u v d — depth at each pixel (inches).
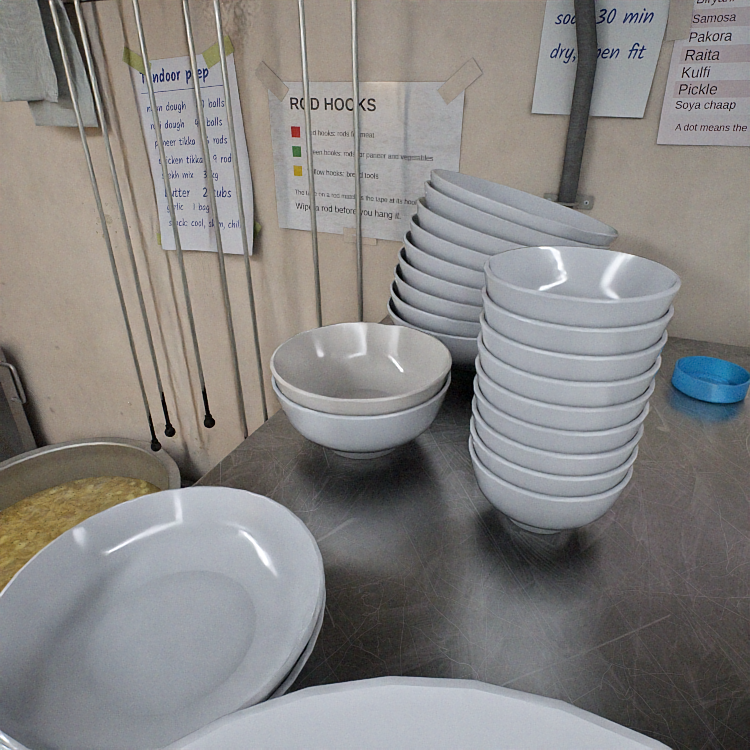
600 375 11.85
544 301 11.42
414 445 19.44
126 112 36.50
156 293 42.61
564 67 25.29
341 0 28.06
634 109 24.75
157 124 31.96
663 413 21.15
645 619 12.98
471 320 21.56
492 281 12.47
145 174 38.07
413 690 4.57
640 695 11.36
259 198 35.11
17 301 50.48
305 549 12.52
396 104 29.09
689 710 11.08
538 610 13.24
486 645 12.42
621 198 26.69
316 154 32.18
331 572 14.36
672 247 26.69
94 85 32.58
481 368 14.01
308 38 29.56
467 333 21.77
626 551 14.89
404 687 4.58
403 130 29.50
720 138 24.04
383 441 16.88
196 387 45.39
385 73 28.70
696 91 23.70
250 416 44.20
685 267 26.83
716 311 27.09
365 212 32.45
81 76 35.25
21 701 10.03
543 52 25.39
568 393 12.09
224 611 12.32
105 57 35.34
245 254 33.30
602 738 4.21
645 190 26.13
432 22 26.79
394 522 15.99
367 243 33.20
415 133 29.30
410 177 30.46
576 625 12.86
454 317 21.78
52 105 35.92
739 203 24.83
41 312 49.70
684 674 11.76
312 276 36.00
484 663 12.03
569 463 12.89
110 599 12.58
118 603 12.55
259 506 13.73
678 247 26.58
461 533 15.56
